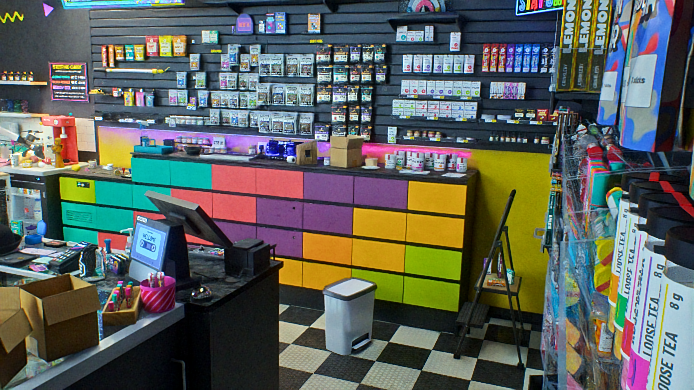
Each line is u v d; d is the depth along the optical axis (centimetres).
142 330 176.4
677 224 20.9
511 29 387.5
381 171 395.1
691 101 25.2
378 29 420.8
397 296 401.9
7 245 247.7
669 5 23.7
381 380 332.9
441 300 390.5
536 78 387.3
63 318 152.0
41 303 149.4
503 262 342.9
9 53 560.3
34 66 551.5
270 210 427.2
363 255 405.9
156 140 514.2
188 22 478.3
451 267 383.8
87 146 543.9
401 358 360.6
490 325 414.7
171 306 189.9
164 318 186.2
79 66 529.8
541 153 396.5
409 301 399.2
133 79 511.1
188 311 198.6
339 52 429.0
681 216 21.6
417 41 404.5
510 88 384.9
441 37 405.3
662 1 24.0
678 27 23.9
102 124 531.0
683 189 27.8
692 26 33.5
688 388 18.3
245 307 218.8
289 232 424.6
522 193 405.9
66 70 536.3
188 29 479.5
